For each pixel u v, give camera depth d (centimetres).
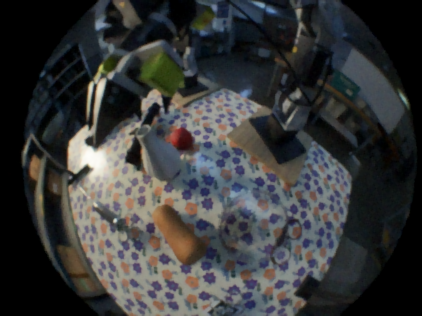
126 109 7.9
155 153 20.0
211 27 663.6
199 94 45.9
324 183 28.1
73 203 19.2
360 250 31.1
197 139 34.4
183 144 27.5
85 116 181.1
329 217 22.5
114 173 26.9
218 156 31.6
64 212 36.4
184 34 9.9
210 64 318.3
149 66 5.9
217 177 28.4
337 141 162.9
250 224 22.8
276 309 10.9
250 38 508.2
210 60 350.3
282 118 28.3
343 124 153.9
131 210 22.4
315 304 19.3
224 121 39.1
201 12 8.5
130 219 21.3
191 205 24.6
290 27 276.1
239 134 34.2
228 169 29.7
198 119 39.1
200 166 29.8
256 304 12.5
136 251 17.6
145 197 24.5
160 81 6.6
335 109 151.4
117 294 9.4
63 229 28.7
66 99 82.3
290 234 21.2
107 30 6.5
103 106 6.0
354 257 30.1
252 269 17.5
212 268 17.6
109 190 24.1
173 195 25.5
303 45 12.4
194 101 44.8
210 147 33.1
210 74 263.3
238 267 17.8
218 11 285.2
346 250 35.7
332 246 17.9
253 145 32.3
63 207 38.0
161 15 6.1
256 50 344.5
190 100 43.2
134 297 10.6
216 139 34.7
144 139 17.1
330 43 8.8
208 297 13.8
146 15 5.3
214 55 405.9
